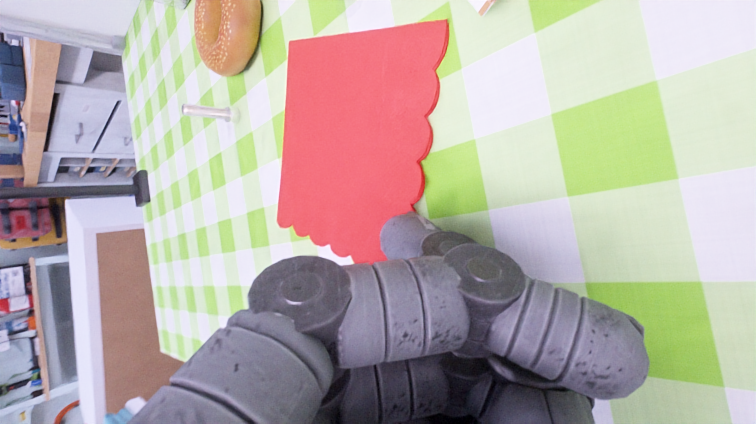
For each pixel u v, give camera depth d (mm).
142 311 1476
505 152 180
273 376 73
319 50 271
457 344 99
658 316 142
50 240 2171
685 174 133
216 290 452
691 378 136
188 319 535
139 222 1398
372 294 94
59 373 1983
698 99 129
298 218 307
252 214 370
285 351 77
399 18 219
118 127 1224
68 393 2269
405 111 218
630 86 142
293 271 98
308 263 101
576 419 102
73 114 1073
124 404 1512
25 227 2006
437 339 96
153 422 64
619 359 87
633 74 141
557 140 162
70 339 2323
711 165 128
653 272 142
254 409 68
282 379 74
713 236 129
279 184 329
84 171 1708
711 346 131
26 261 2243
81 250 1324
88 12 584
